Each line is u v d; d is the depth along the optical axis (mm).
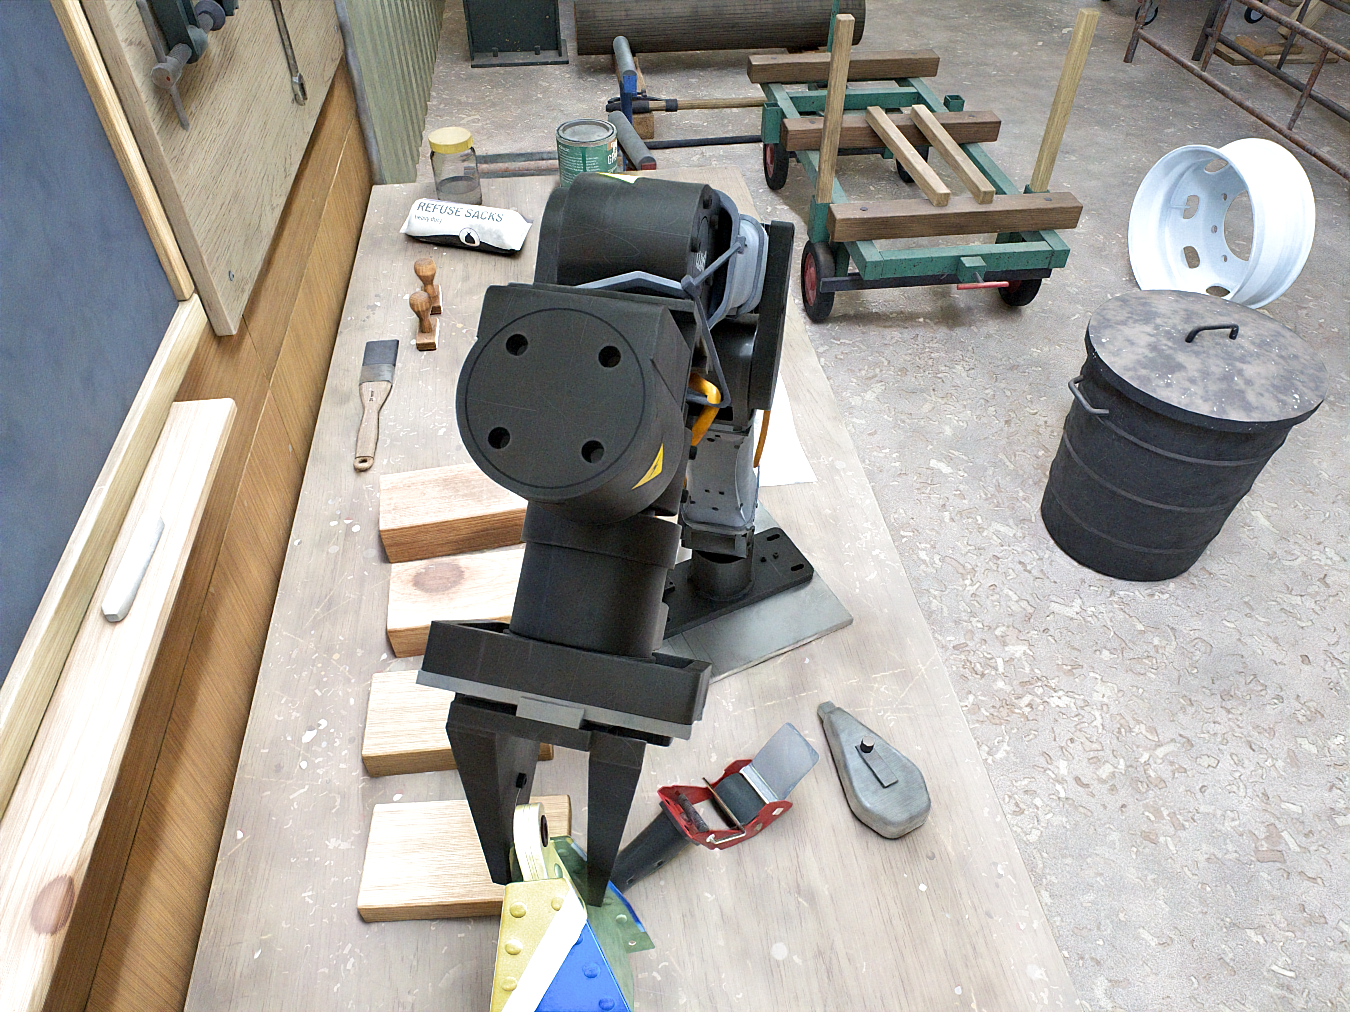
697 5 4165
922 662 884
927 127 2832
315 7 1252
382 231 1484
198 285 812
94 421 590
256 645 885
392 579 894
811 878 732
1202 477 1844
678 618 895
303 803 774
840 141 2941
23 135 535
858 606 933
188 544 597
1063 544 2168
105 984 572
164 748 680
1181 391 1757
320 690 855
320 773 794
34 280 535
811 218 2705
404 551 960
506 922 348
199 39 753
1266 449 1813
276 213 1007
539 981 352
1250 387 1755
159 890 652
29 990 397
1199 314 1925
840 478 1069
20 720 472
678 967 683
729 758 808
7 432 497
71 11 584
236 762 811
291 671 870
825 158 2557
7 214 513
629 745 315
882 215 2484
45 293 545
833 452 1102
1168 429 1795
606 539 326
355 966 681
